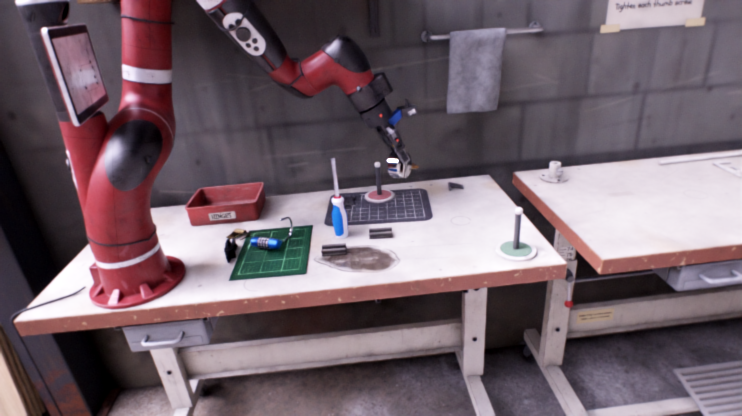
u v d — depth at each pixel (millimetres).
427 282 978
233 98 1347
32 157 1377
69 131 854
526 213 1587
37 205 1444
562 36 1338
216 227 1281
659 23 1340
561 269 989
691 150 1529
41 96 1303
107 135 890
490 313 1766
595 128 1470
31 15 766
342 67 1055
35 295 1424
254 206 1280
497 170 1509
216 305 964
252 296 965
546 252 1030
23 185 1412
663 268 1098
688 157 1480
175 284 1019
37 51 795
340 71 1061
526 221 1170
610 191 1292
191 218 1282
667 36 1359
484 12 1295
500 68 1289
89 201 901
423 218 1227
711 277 1046
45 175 1404
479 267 997
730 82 1435
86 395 1629
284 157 1437
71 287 1051
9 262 1358
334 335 1464
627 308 1526
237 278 1026
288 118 1385
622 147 1506
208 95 1338
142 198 927
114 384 1785
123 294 978
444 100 1396
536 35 1332
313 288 974
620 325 1557
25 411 1601
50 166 1393
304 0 1248
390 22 1288
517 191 1547
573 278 1361
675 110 1463
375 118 1119
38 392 1585
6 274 1375
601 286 1750
